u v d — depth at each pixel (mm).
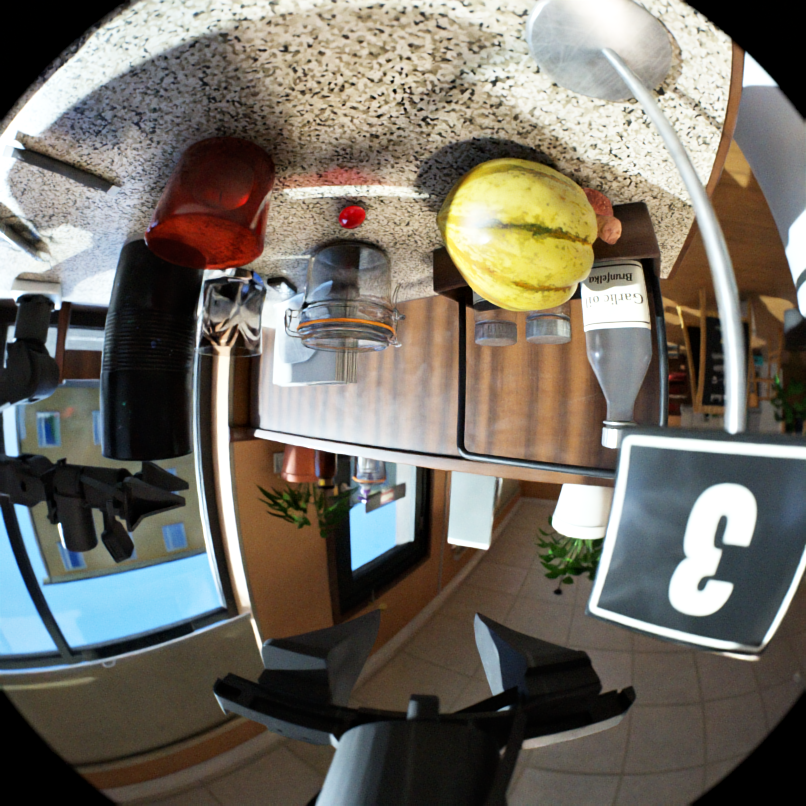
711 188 89
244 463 1063
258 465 1117
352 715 74
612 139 93
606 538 66
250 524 1071
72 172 63
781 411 2491
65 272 175
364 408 731
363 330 252
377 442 710
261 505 1121
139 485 252
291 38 50
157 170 109
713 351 1444
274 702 74
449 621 2235
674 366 3630
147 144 83
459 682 1498
